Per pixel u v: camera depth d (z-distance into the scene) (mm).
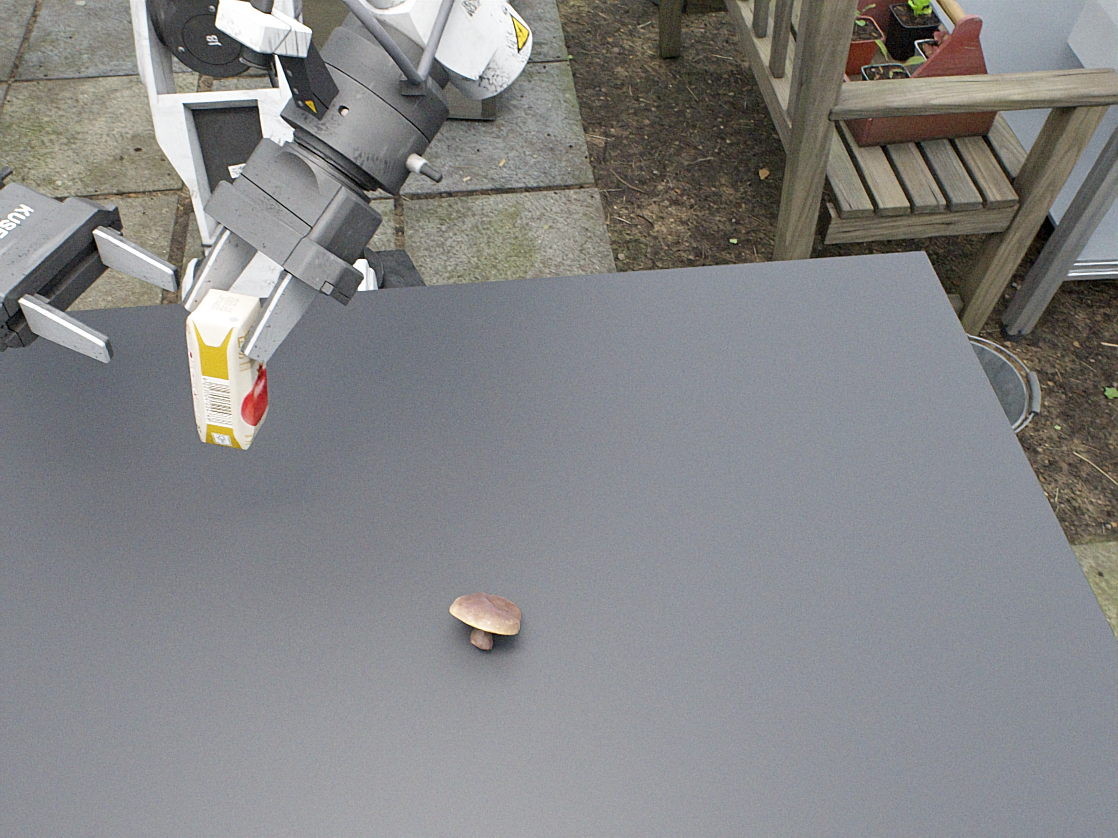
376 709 682
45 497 781
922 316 923
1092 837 641
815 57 1311
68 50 2522
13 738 665
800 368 880
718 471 811
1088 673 710
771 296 934
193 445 815
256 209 595
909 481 809
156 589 734
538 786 653
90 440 815
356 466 805
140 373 860
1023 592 749
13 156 2261
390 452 815
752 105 2450
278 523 771
